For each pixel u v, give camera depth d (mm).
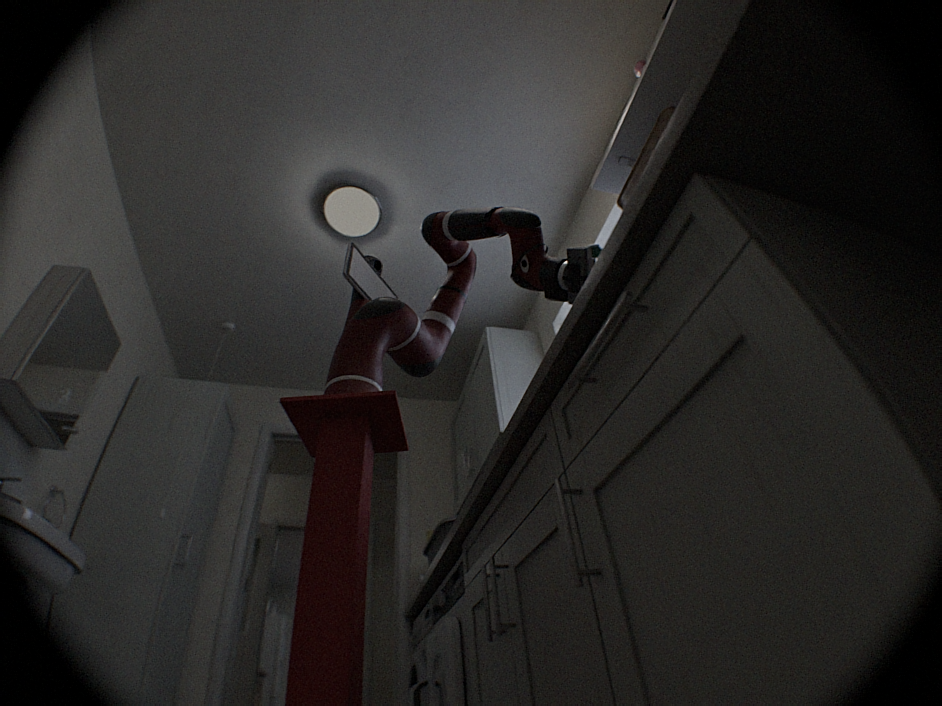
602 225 1973
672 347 544
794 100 467
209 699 1836
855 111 475
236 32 1508
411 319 1196
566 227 2312
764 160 525
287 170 1951
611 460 650
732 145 508
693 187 528
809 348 361
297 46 1578
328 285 2463
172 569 1776
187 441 2154
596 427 701
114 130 1700
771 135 500
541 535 859
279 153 1888
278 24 1511
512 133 1922
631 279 647
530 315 2755
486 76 1734
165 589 1702
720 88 456
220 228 2130
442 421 3250
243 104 1713
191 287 2378
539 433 921
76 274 1517
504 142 1950
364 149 1917
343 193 2006
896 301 442
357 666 703
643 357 600
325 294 2509
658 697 489
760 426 413
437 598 1750
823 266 439
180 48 1514
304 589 737
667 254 578
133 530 1812
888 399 306
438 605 1718
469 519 1309
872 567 288
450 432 3204
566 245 2334
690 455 504
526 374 2337
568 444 789
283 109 1750
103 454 2016
